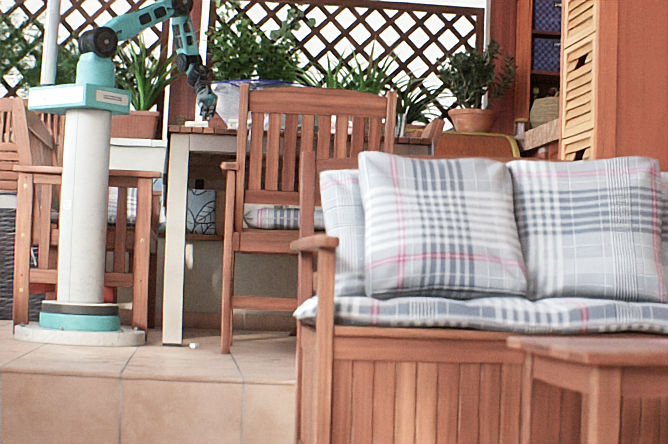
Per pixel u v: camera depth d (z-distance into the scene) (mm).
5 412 3205
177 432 3297
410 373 2821
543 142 6209
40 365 3353
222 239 6277
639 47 3640
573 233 3202
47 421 3227
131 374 3278
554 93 7052
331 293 2777
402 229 3053
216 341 5102
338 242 2763
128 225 4905
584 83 3743
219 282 6277
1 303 5899
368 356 2799
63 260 4496
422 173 3153
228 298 4347
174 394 3301
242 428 3333
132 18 4687
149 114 6639
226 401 3328
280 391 3358
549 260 3168
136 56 6743
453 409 2836
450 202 3128
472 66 6684
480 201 3160
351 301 2855
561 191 3247
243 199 4397
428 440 2822
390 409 2808
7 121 6420
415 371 2823
